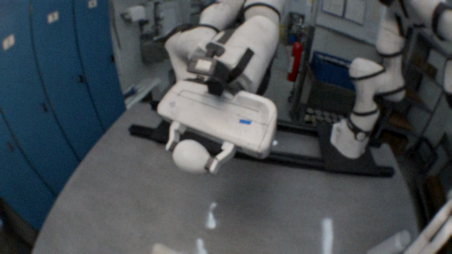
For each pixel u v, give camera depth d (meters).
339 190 0.578
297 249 0.420
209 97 0.286
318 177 0.629
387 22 0.336
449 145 0.735
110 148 0.678
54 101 0.594
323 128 0.790
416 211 1.060
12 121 0.310
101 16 0.751
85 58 0.754
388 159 0.694
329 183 0.606
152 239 0.421
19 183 0.336
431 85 1.210
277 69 3.617
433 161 1.232
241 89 0.310
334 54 1.546
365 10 1.129
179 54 0.560
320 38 1.491
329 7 1.243
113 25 1.301
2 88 0.214
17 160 0.342
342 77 1.230
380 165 0.615
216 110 0.269
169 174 0.614
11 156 0.301
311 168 0.649
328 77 1.272
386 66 0.440
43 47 0.422
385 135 1.453
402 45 0.338
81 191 0.487
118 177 0.572
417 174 1.235
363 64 0.467
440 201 0.776
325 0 1.211
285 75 3.397
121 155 0.656
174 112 0.285
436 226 0.056
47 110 0.552
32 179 0.439
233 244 0.438
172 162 0.658
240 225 0.487
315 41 1.525
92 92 0.888
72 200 0.445
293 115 2.039
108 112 1.081
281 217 0.508
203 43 0.255
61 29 0.497
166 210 0.504
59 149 0.663
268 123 0.237
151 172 0.612
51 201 0.561
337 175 0.634
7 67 0.218
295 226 0.481
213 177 0.620
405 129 1.327
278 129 0.826
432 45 0.731
